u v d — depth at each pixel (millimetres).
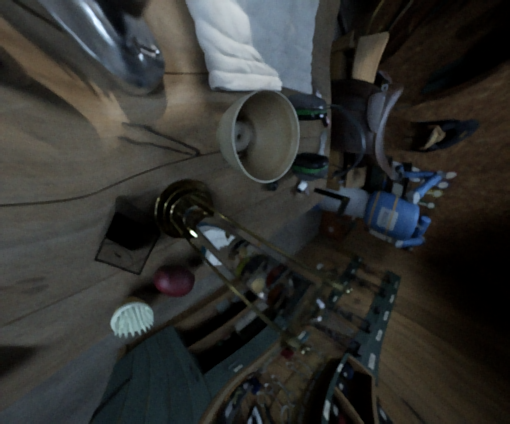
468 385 1108
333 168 846
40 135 140
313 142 545
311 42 345
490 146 1393
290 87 366
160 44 171
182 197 258
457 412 1020
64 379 850
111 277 228
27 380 210
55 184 152
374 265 2259
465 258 1758
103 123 160
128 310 213
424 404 1013
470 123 1178
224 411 817
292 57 330
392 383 1054
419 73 1475
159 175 254
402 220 1349
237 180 379
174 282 272
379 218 1538
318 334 1511
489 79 1324
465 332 1336
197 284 1433
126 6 93
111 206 205
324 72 456
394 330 1342
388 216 1457
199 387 795
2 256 155
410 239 1540
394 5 1496
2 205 147
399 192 2051
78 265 187
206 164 311
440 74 1404
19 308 175
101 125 160
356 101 565
